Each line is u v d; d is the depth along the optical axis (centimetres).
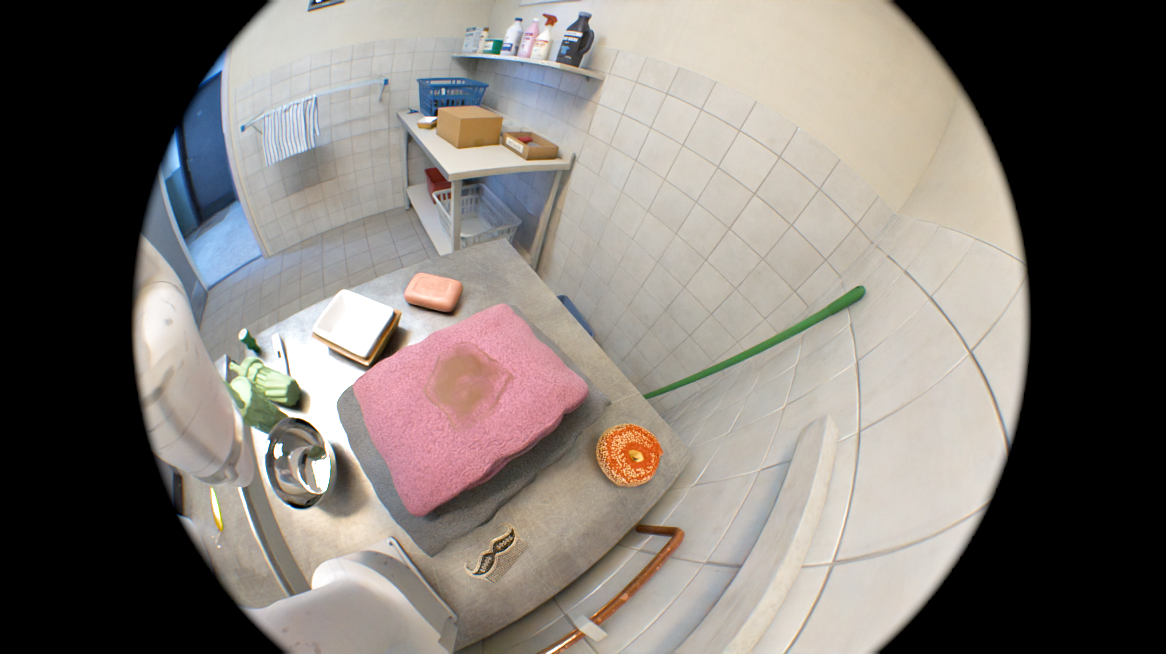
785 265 68.5
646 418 39.6
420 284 38.6
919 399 9.8
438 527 18.3
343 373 28.2
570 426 30.0
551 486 29.6
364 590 9.3
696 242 90.1
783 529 12.5
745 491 26.0
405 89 116.6
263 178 75.9
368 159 139.7
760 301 79.6
